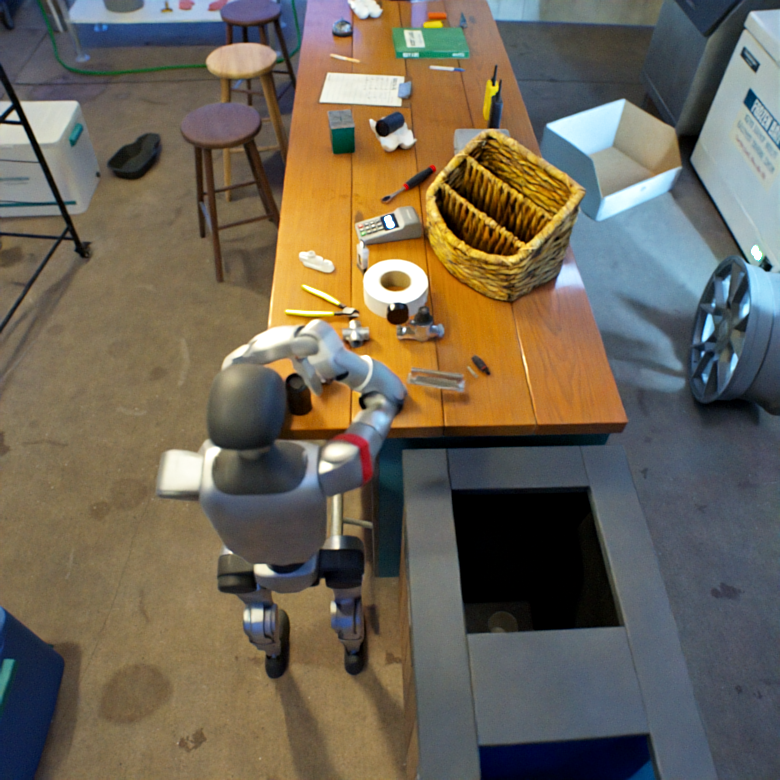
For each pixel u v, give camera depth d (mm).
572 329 1536
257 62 2892
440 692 1101
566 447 1421
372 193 1850
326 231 1737
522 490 1364
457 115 2133
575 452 1413
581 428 1381
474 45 2474
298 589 1348
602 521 1311
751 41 2952
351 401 1411
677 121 3509
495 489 1355
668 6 3543
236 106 2637
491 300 1590
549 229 1455
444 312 1559
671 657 1145
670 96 3574
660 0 4695
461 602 1200
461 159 1614
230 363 1167
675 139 3354
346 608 1622
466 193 1682
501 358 1472
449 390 1409
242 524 1065
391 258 1677
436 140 2033
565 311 1573
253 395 886
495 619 1871
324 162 1939
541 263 1532
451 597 1205
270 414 891
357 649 1872
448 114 2135
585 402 1400
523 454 1406
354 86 2227
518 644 1155
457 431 1368
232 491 1007
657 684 1115
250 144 2573
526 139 2053
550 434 1395
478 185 1626
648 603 1207
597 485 1363
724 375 2344
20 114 2397
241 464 995
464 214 1596
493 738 1057
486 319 1548
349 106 2150
